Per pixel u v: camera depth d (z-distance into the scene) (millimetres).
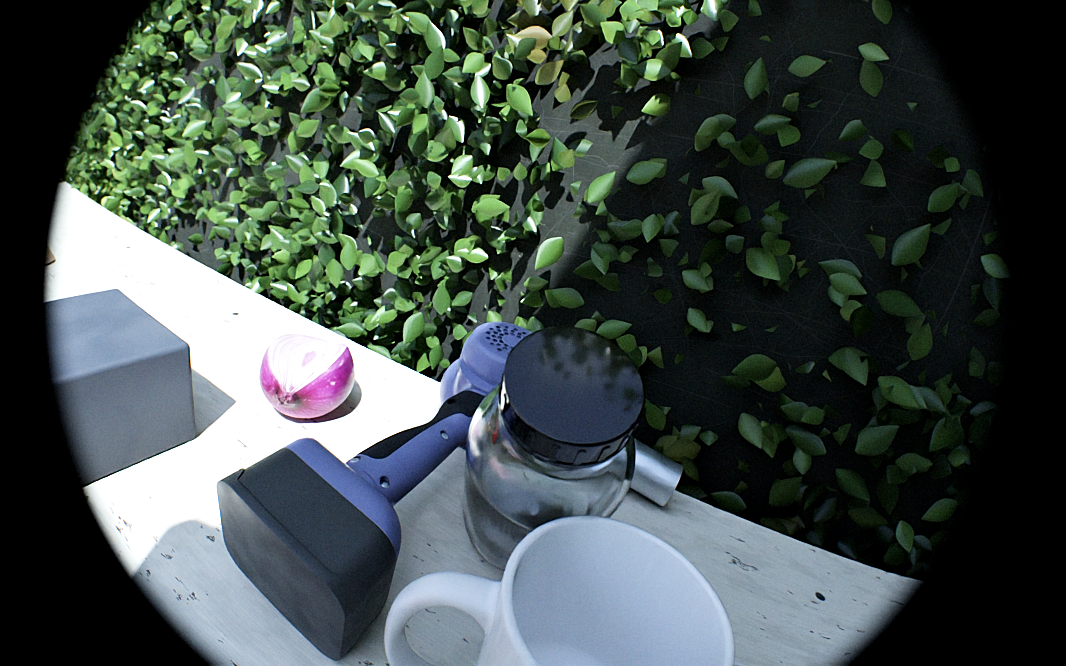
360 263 492
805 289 349
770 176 334
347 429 322
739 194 357
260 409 315
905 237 299
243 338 408
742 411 388
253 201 615
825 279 341
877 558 354
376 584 157
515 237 440
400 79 459
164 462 238
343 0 457
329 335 462
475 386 297
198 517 211
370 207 522
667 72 349
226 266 606
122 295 274
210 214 639
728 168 357
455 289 493
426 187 475
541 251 395
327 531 158
